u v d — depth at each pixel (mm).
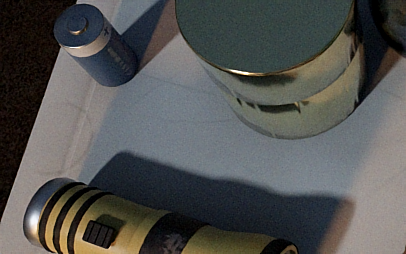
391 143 402
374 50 424
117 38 400
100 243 347
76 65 429
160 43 432
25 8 1319
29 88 1257
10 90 1257
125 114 416
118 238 351
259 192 395
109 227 349
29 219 360
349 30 345
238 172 400
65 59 431
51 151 409
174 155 405
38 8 1317
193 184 398
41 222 359
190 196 396
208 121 412
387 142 403
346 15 337
